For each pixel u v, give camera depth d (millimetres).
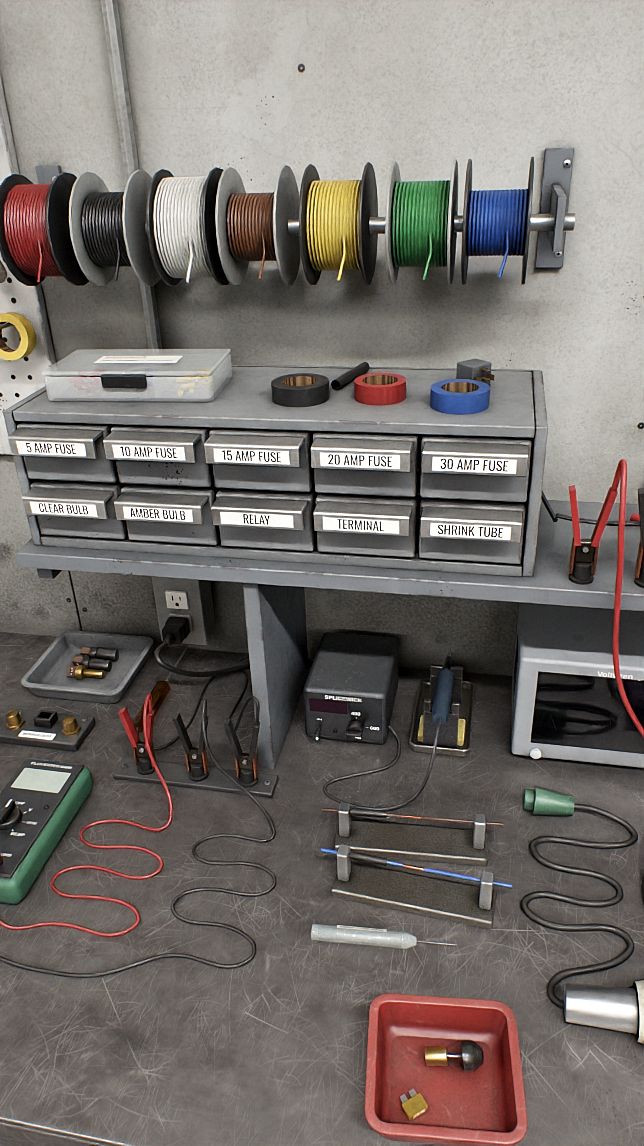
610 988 735
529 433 787
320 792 1017
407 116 894
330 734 1092
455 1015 736
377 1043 707
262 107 919
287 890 890
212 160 956
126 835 968
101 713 1171
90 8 906
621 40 824
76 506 899
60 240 878
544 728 1015
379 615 1212
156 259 855
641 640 998
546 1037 739
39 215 864
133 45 915
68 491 916
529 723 1017
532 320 970
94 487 916
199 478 881
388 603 1199
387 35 862
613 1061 718
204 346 1067
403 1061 721
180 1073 724
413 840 929
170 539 926
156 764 984
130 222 849
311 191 817
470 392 822
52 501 903
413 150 909
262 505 862
